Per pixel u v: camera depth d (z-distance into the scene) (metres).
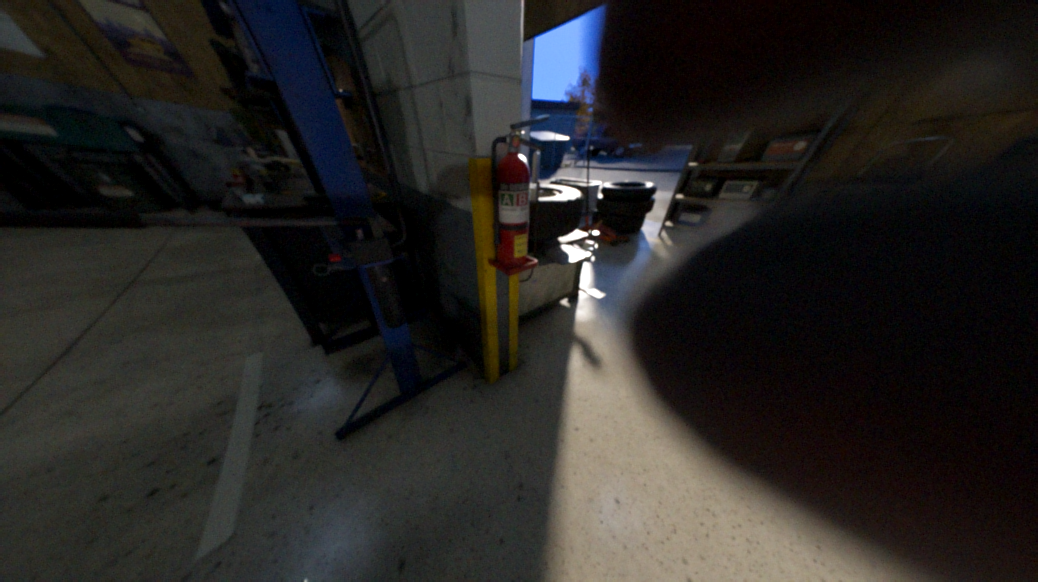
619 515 1.040
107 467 1.297
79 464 1.321
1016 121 2.509
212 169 4.571
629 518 1.036
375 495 1.093
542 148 0.921
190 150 4.424
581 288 2.194
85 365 1.770
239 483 1.180
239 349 1.813
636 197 3.604
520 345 1.781
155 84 4.146
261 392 1.525
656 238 3.682
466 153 0.934
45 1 3.766
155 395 1.563
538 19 4.899
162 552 1.056
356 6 1.278
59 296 2.364
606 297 2.335
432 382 1.481
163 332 1.983
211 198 4.671
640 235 3.810
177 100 4.247
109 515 1.162
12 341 1.965
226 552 1.028
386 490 1.103
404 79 1.141
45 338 1.976
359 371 1.607
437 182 1.216
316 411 1.404
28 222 0.622
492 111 0.867
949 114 2.623
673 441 1.268
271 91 0.934
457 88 0.860
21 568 1.091
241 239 3.464
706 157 3.593
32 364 1.800
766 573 0.980
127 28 3.970
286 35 0.729
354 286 1.852
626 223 3.784
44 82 3.884
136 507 1.168
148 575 1.020
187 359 1.763
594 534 0.996
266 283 2.542
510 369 1.564
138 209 4.059
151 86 4.139
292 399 1.473
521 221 0.940
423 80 1.018
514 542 0.974
